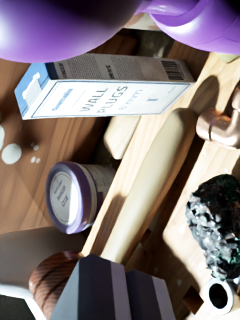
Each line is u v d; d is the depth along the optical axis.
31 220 0.681
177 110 0.428
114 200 0.539
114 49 0.557
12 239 0.623
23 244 0.621
